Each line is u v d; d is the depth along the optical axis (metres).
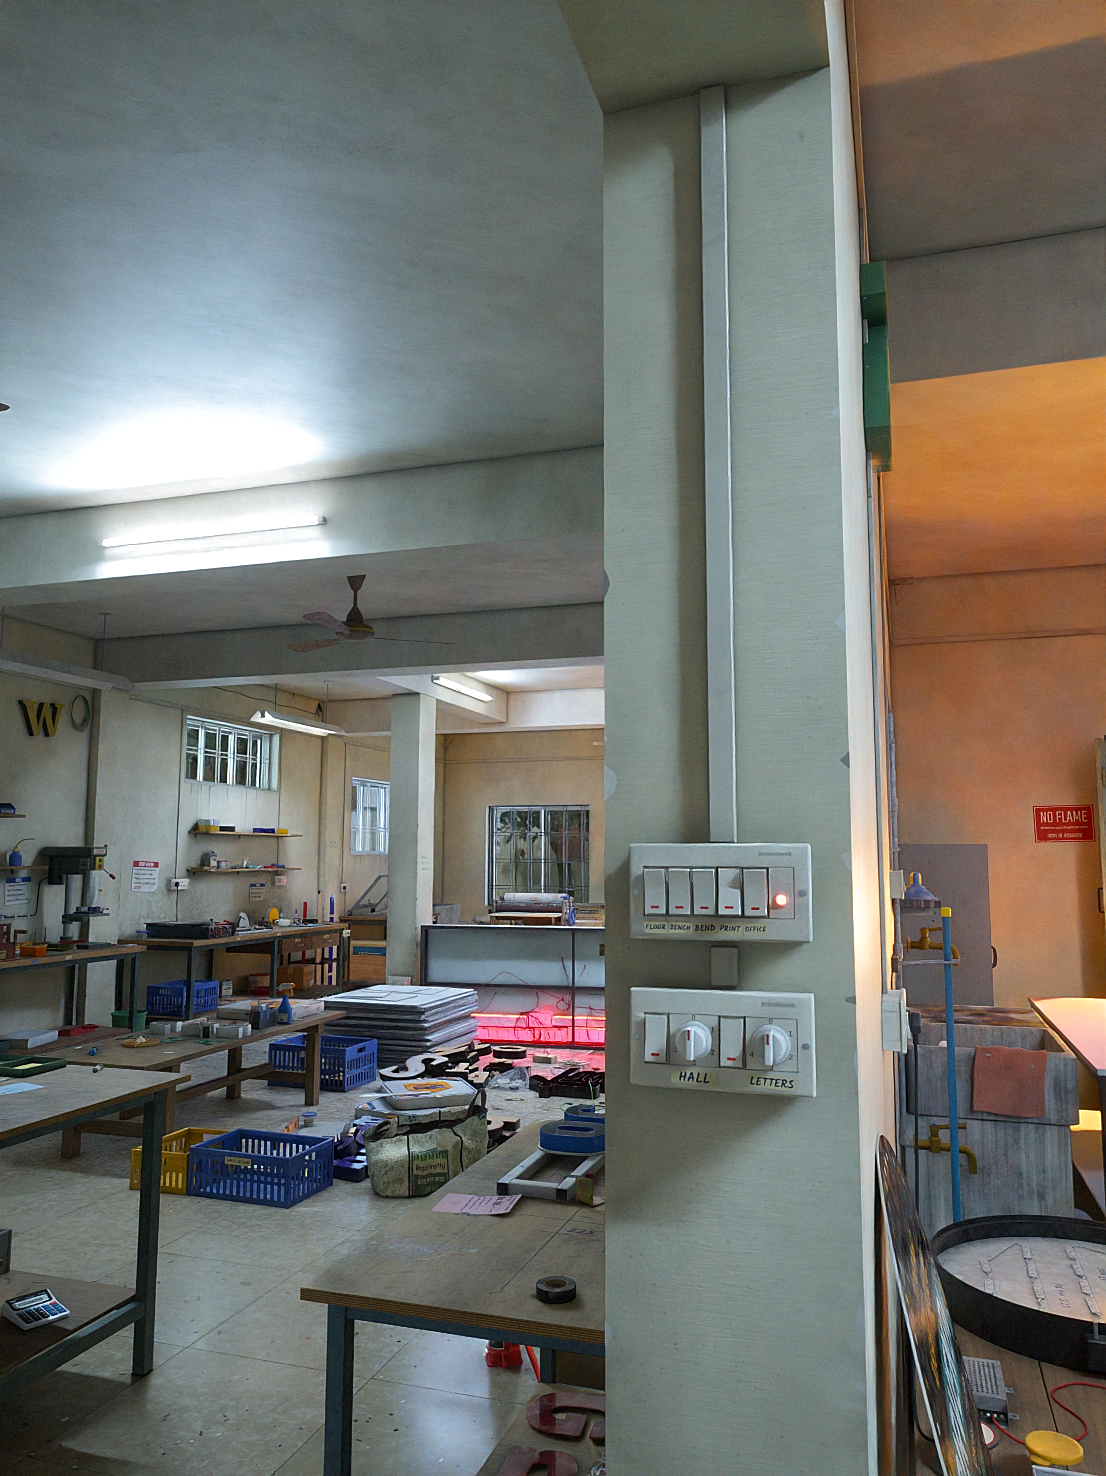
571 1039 7.967
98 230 2.760
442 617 7.104
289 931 9.077
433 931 8.362
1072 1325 1.948
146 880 8.420
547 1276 1.653
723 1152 0.956
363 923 11.112
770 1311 0.930
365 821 19.987
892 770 3.430
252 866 9.678
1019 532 5.294
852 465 1.276
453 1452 2.559
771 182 1.040
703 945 0.982
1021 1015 4.538
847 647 0.995
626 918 1.006
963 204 2.639
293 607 6.933
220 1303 3.408
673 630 1.022
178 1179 4.696
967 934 5.169
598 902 13.142
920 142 2.411
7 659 6.194
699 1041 0.918
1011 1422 1.758
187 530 4.762
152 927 8.257
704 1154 0.961
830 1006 0.941
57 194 2.610
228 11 2.043
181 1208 4.325
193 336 3.321
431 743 8.742
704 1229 0.954
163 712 8.685
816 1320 0.917
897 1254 1.154
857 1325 0.907
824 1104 0.934
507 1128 5.212
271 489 4.647
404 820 8.494
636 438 1.055
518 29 2.085
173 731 8.797
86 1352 3.069
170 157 2.470
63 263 2.914
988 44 2.120
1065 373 2.789
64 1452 2.554
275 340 3.345
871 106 2.296
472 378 3.607
